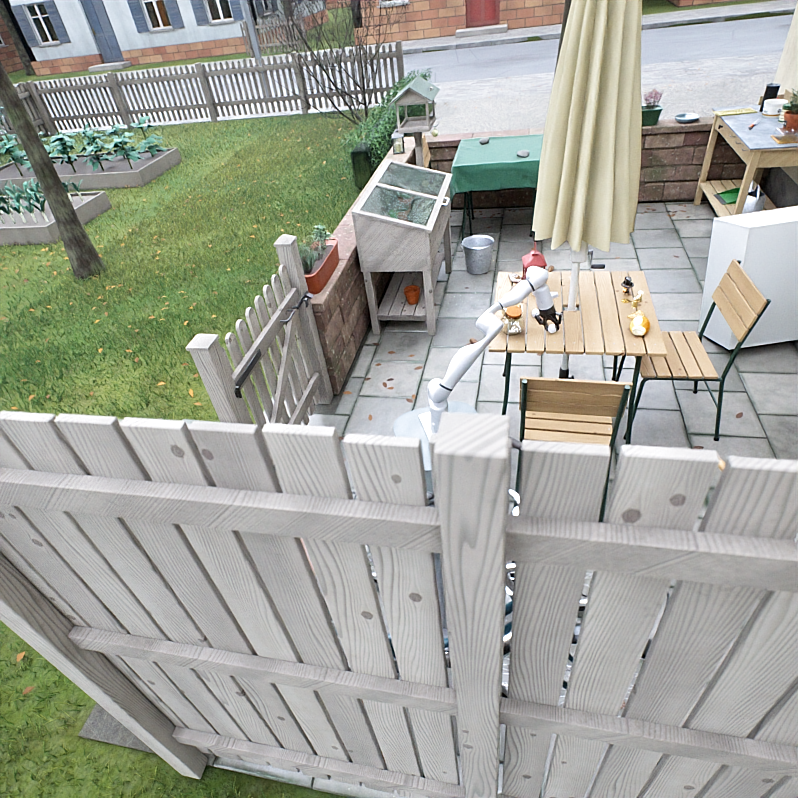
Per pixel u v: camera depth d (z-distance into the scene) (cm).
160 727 175.5
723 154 510.1
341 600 100.7
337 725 148.8
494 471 59.1
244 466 79.5
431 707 118.3
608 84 204.7
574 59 206.9
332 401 363.5
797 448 287.0
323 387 350.9
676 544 67.7
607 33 197.4
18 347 462.9
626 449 63.5
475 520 65.5
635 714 106.8
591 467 65.3
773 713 96.2
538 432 255.6
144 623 128.4
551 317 256.8
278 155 855.2
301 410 317.9
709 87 868.5
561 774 137.9
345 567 92.5
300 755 172.8
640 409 323.1
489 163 469.3
